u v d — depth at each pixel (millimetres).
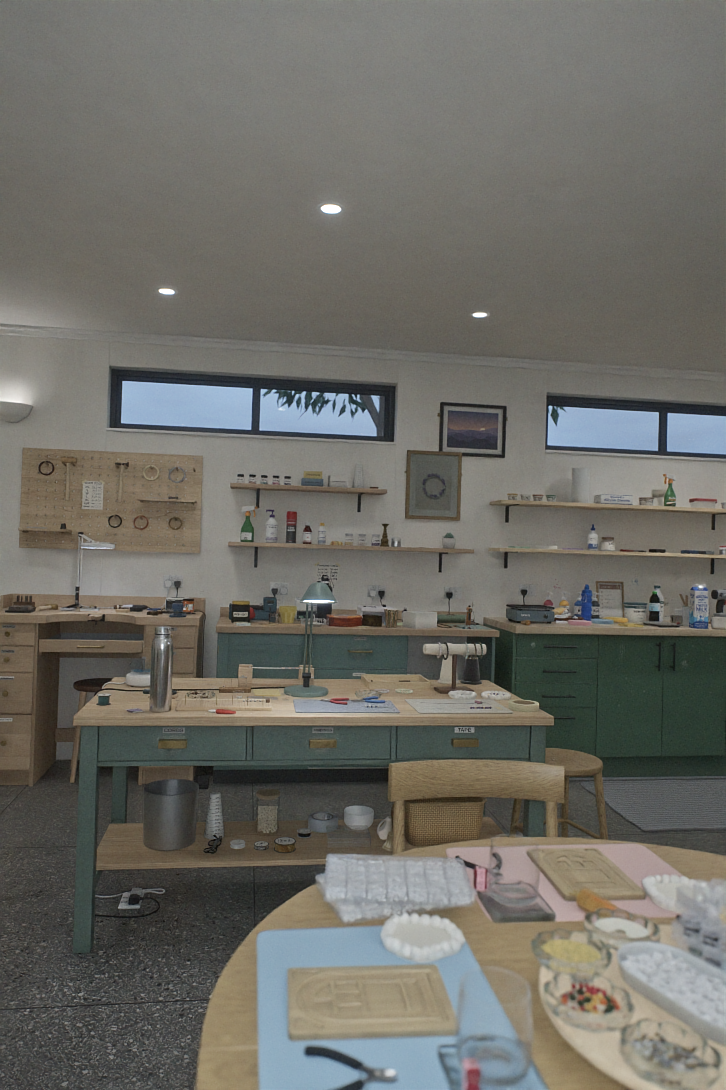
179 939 2583
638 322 4216
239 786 4260
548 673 4502
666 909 1244
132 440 4758
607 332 4420
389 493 4976
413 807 2875
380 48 1986
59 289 3960
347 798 4110
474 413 5049
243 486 4680
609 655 4555
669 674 4606
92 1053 1990
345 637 4343
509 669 4521
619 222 2971
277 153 2531
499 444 5071
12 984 2289
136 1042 2040
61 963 2412
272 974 1019
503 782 1923
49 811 3771
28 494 4638
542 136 2379
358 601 4940
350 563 4935
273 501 4873
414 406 5006
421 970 1024
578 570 5147
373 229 3106
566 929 1169
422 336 4619
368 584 4950
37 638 4161
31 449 4643
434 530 5014
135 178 2733
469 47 1972
